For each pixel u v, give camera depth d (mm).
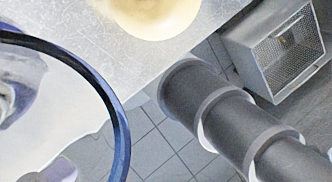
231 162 585
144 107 1484
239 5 406
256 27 1305
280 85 1454
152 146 1581
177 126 1601
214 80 688
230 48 1381
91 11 335
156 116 1529
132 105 1149
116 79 373
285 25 1519
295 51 1559
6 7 302
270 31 1245
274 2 1368
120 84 377
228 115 602
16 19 309
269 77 1520
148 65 383
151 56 381
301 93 1467
